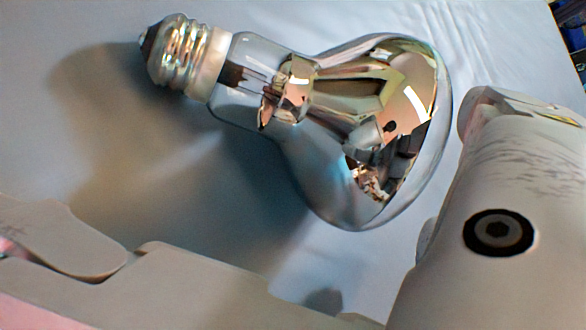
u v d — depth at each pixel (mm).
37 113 139
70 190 140
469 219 61
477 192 67
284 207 197
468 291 53
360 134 151
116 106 157
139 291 68
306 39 238
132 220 150
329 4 261
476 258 57
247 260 177
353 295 212
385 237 240
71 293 65
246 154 191
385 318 223
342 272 211
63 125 143
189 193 167
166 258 77
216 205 174
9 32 140
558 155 74
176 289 70
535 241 56
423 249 184
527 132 83
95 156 148
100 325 60
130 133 158
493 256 56
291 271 190
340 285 208
